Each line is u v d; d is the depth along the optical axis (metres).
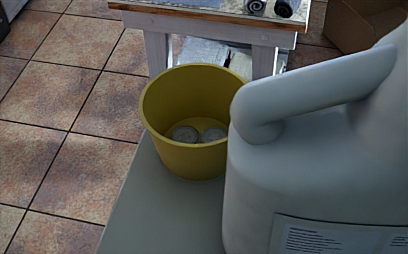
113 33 2.797
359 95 0.224
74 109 2.389
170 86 0.413
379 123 0.219
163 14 1.512
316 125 0.251
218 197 0.391
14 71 2.585
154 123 0.407
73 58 2.651
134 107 2.394
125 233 0.369
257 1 1.428
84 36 2.782
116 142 2.243
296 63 2.604
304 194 0.242
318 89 0.226
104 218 1.970
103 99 2.434
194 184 0.400
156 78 0.397
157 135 0.356
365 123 0.227
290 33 1.497
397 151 0.218
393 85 0.211
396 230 0.255
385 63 0.214
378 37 2.738
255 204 0.263
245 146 0.260
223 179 0.403
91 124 2.320
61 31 2.818
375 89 0.220
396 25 2.813
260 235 0.284
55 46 2.724
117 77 2.543
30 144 2.239
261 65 1.649
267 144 0.254
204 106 0.436
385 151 0.221
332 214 0.250
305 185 0.239
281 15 1.435
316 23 2.843
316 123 0.252
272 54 1.602
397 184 0.227
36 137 2.268
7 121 2.341
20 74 2.571
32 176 2.115
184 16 1.500
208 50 2.236
